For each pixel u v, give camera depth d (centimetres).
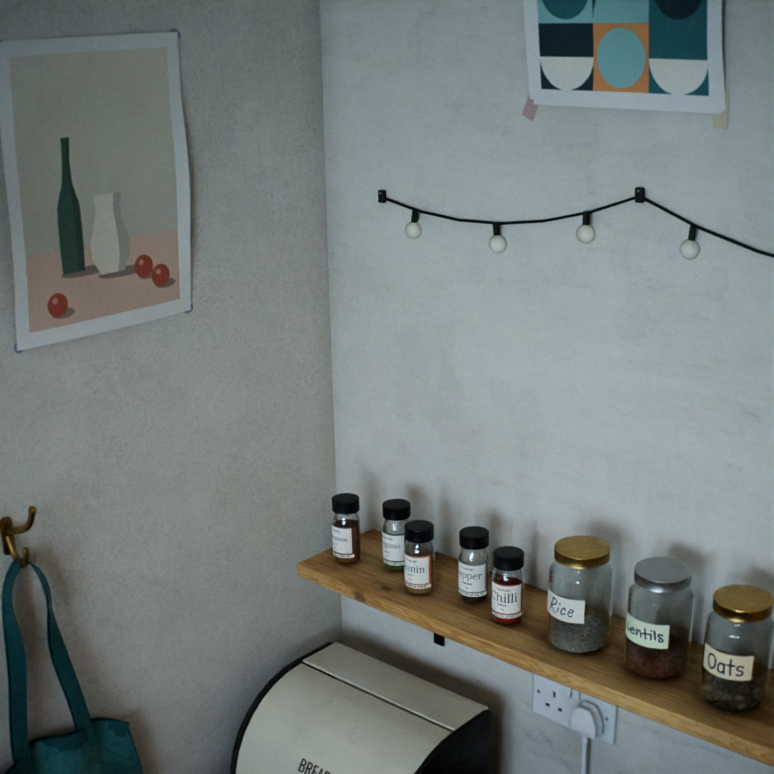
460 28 156.7
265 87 168.6
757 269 136.0
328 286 185.9
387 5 164.2
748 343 139.2
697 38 132.8
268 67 168.2
